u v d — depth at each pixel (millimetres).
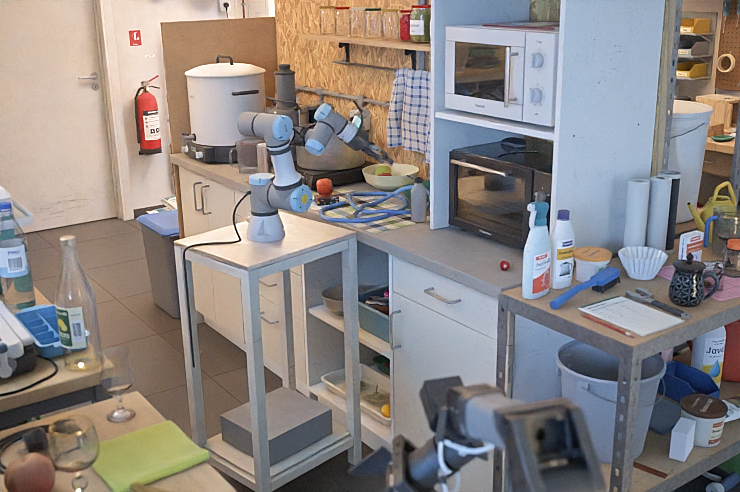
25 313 2166
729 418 2475
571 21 2280
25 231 6043
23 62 5766
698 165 2888
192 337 2910
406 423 2970
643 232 2504
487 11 2808
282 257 2660
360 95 3806
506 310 2325
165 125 6347
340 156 3470
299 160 3546
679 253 2449
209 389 3761
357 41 3477
